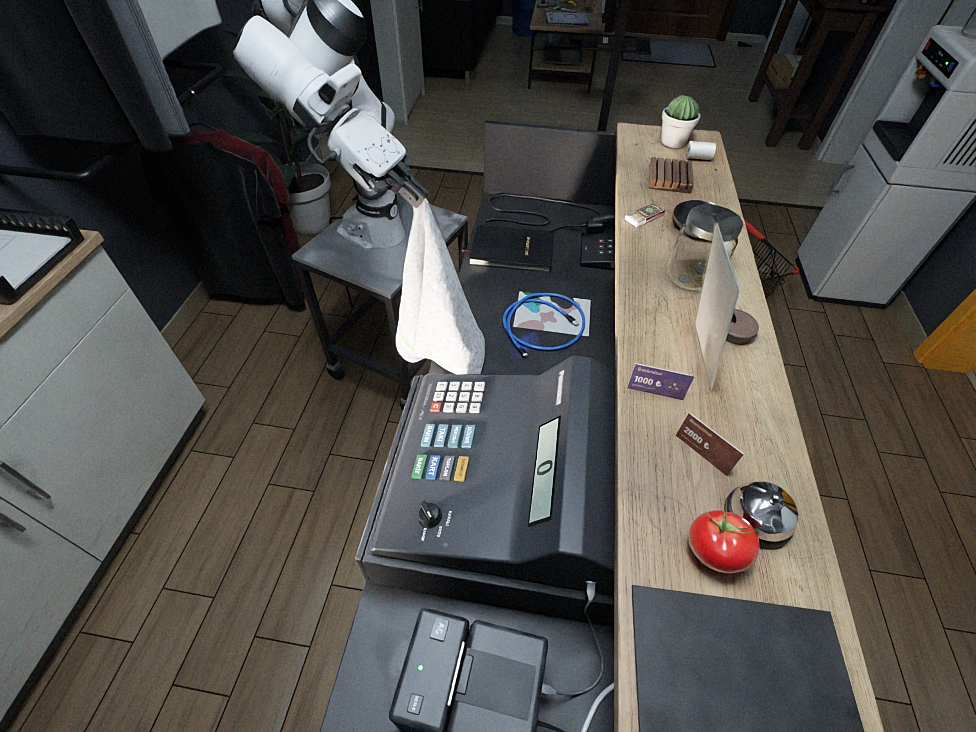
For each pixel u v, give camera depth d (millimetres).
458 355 1081
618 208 1126
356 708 732
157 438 1657
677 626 584
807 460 728
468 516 753
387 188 868
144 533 1660
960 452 1906
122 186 1840
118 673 1409
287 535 1663
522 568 706
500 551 710
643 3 4536
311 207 2552
